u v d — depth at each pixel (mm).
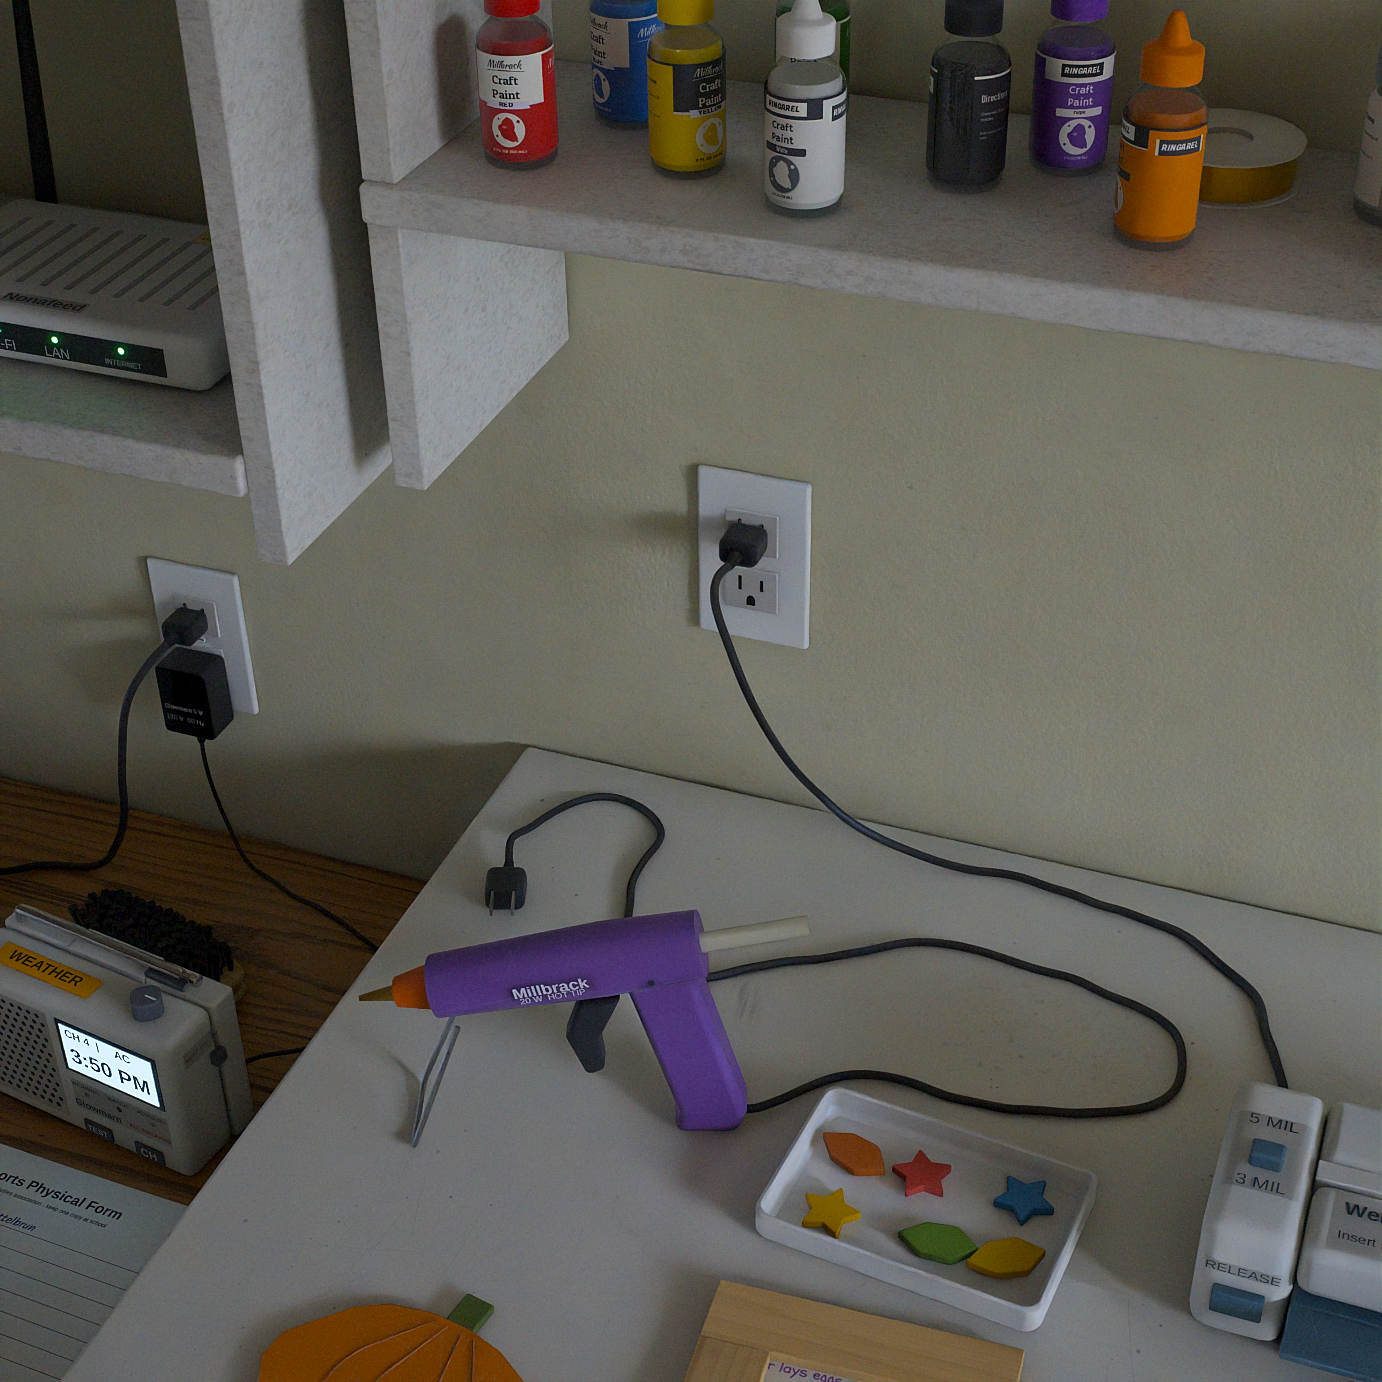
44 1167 1341
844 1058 1213
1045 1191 1129
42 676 1601
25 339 1148
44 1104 1370
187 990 1308
